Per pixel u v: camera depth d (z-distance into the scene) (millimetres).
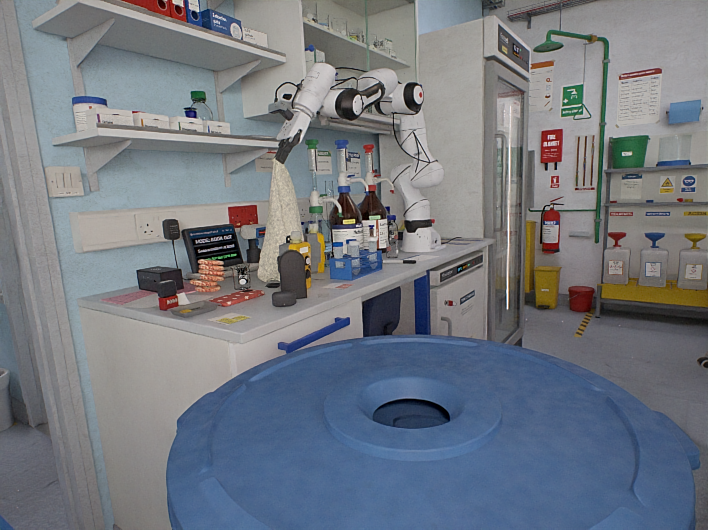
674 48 3442
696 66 3387
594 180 3898
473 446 559
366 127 2137
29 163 1227
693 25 3355
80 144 1272
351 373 811
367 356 889
